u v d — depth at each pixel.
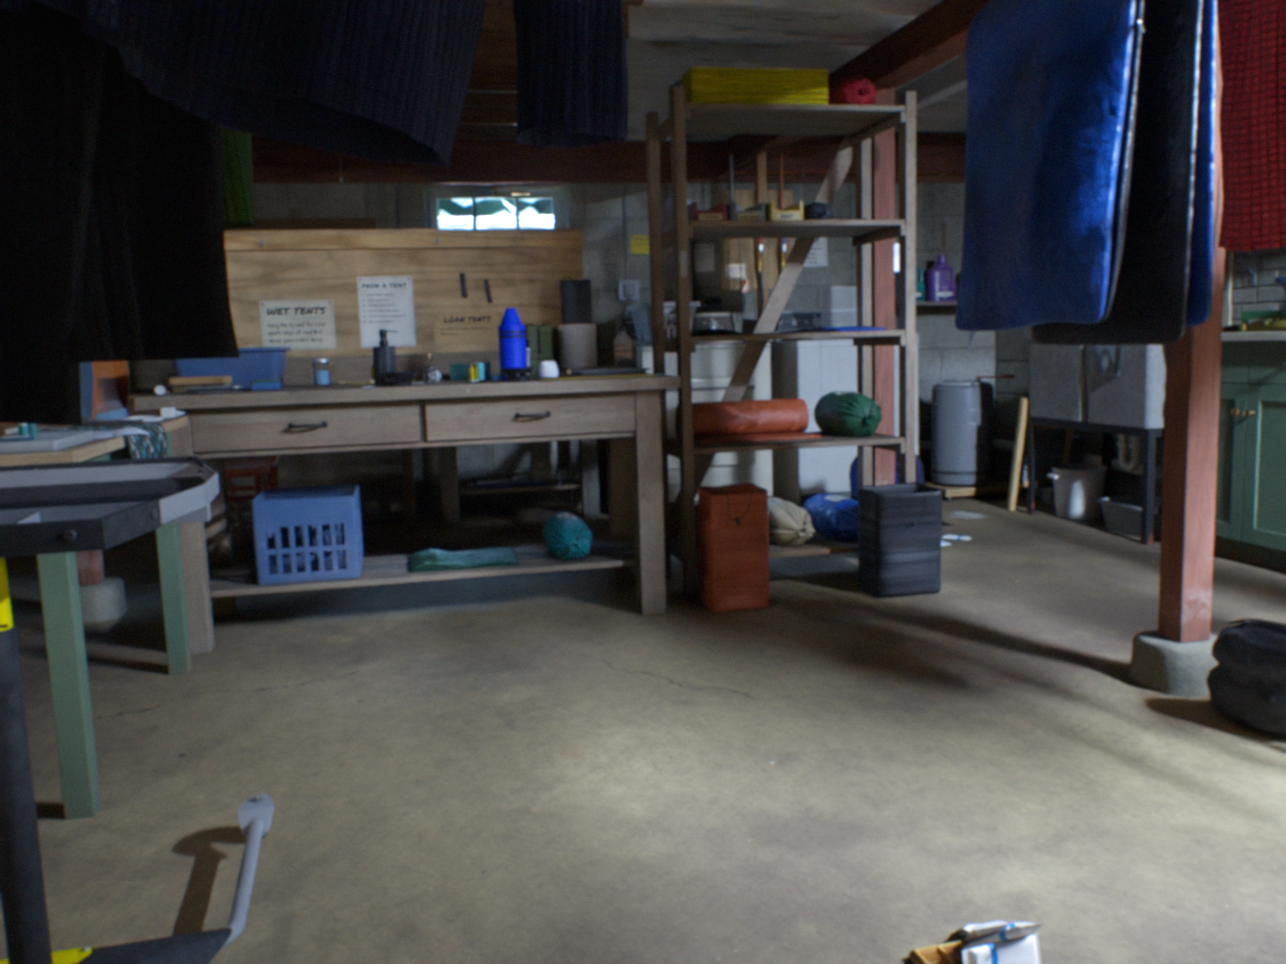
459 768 2.424
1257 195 0.949
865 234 4.241
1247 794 2.160
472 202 6.140
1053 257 2.548
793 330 3.990
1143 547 4.610
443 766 2.438
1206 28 2.408
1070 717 2.620
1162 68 2.492
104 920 1.816
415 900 1.849
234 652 3.431
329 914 1.812
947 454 6.069
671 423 5.523
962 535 5.015
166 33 0.578
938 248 6.672
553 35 0.711
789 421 4.261
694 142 6.326
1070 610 3.616
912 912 1.759
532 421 3.566
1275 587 3.840
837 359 5.716
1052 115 2.537
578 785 2.309
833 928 1.719
